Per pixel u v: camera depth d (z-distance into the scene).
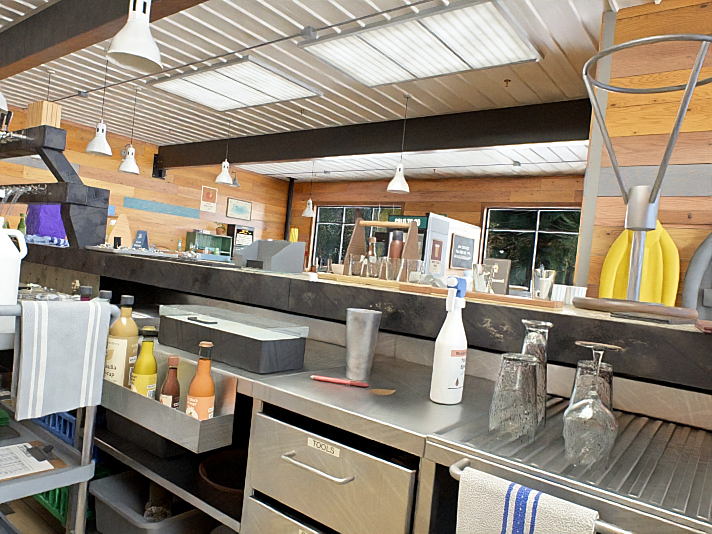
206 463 1.497
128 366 1.420
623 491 0.764
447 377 1.131
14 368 1.116
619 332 1.048
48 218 3.973
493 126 6.178
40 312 1.112
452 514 1.060
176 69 5.989
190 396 1.190
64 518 1.755
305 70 5.631
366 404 1.073
